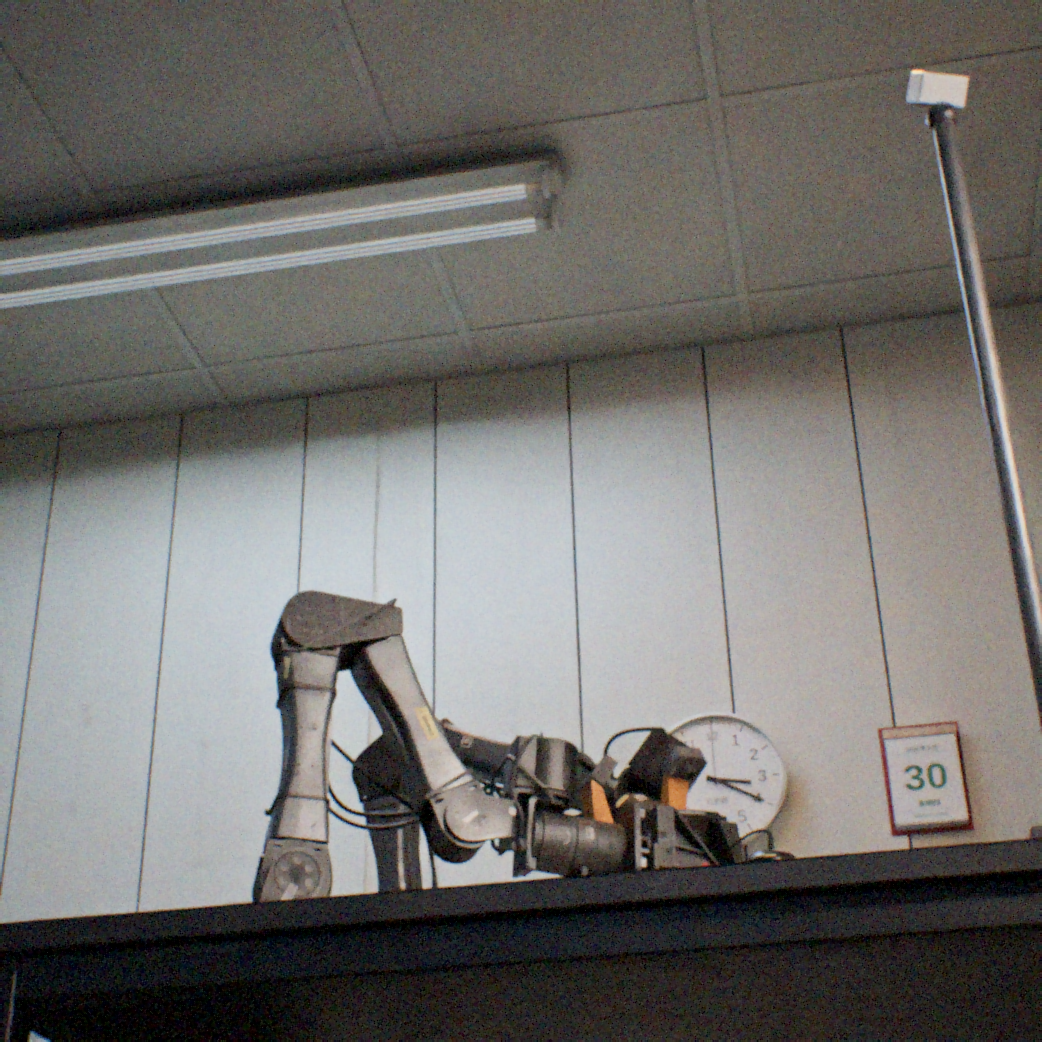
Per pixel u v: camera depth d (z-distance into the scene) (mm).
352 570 3697
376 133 3177
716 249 3495
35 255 3400
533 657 3511
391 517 3741
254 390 3913
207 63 3013
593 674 3466
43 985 1205
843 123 3177
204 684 3635
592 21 2943
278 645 1738
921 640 3360
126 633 3735
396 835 2037
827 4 2919
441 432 3822
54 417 3996
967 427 3564
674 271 3556
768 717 3348
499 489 3720
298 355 3791
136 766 3574
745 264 3540
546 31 2962
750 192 3342
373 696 1736
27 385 3878
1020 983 1343
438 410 3852
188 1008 1364
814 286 3606
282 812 1622
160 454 3948
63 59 2998
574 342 3771
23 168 3243
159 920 1199
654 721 3391
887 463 3561
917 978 1323
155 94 3078
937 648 3346
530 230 3261
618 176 3294
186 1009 1366
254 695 3599
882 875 1111
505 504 3699
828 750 3291
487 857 3326
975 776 3210
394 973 1159
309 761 1654
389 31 2955
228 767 3530
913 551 3455
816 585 3462
